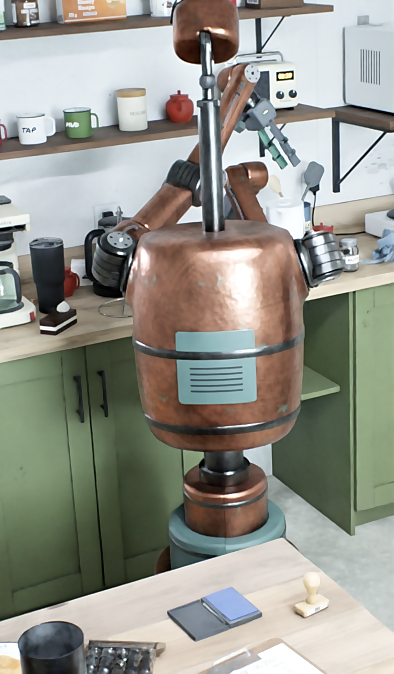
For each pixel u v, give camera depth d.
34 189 3.751
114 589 2.283
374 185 4.343
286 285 2.628
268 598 2.227
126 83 3.797
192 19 2.550
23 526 3.411
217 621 2.156
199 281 2.562
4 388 3.269
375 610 3.573
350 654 2.045
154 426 2.717
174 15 2.591
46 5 3.611
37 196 3.762
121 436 3.480
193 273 2.563
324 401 4.007
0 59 3.591
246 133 4.044
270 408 2.658
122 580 3.608
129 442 3.498
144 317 2.647
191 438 2.668
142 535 3.607
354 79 4.069
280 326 2.623
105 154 3.829
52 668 1.728
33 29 3.366
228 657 2.027
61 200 3.803
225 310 2.569
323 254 2.712
